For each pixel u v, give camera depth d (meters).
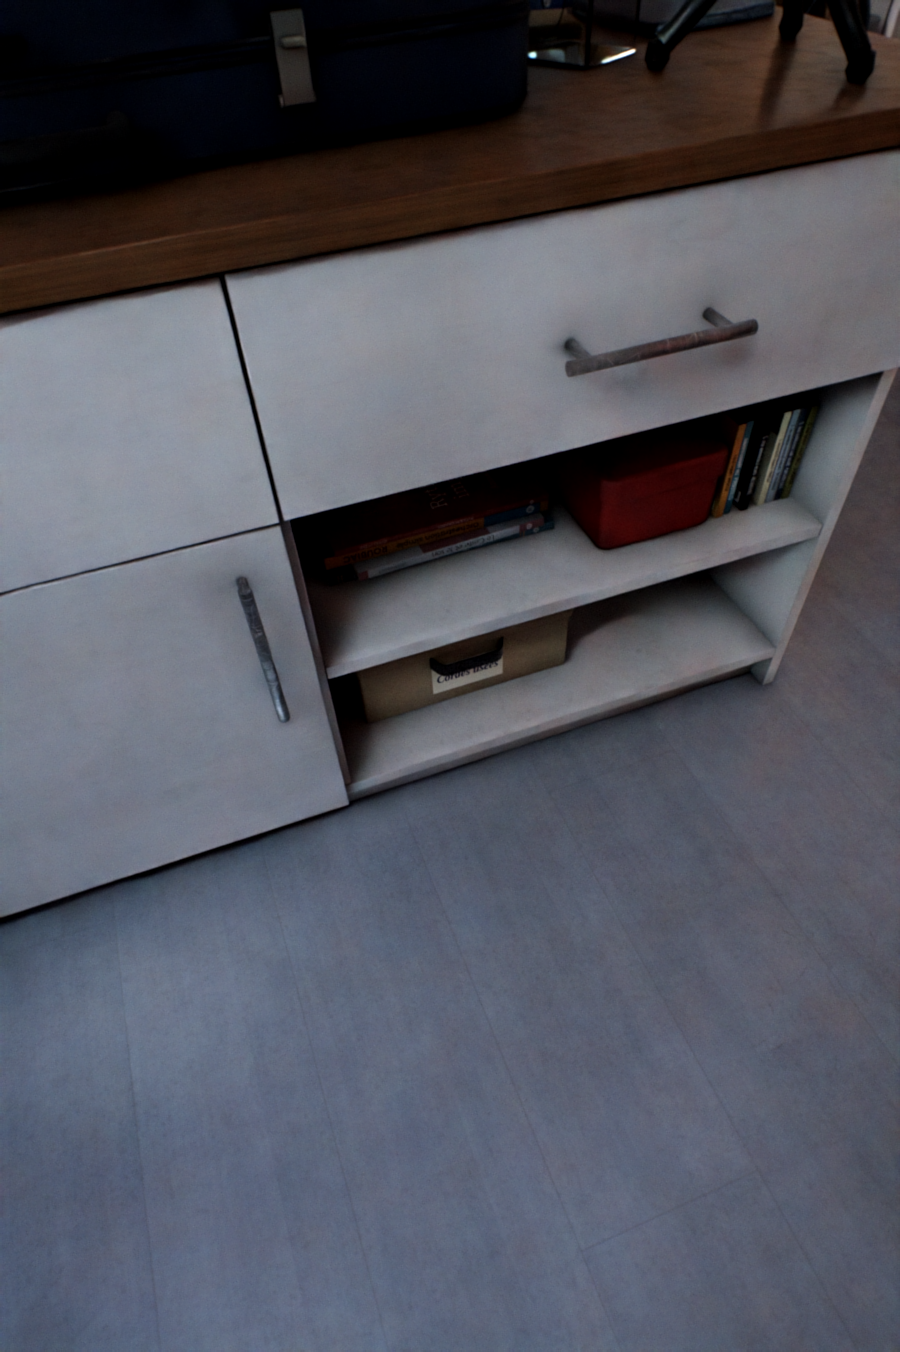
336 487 0.672
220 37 0.523
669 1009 0.890
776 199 0.624
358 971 0.934
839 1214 0.760
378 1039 0.883
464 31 0.569
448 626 0.882
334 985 0.924
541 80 0.691
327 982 0.927
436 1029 0.887
